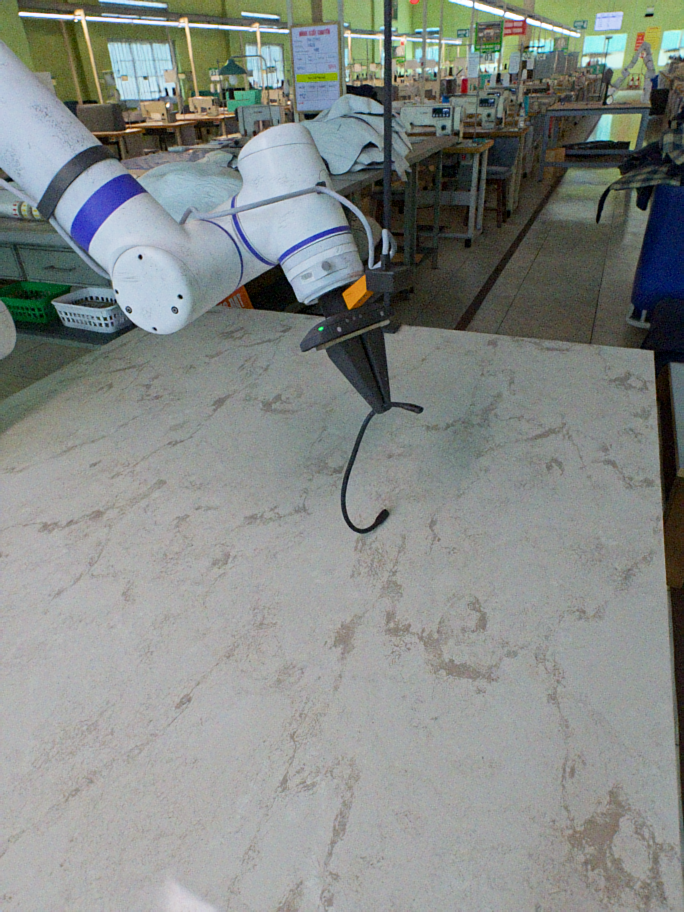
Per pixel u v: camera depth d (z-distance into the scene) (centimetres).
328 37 493.4
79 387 134.3
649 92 718.2
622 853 51.0
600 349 139.1
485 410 117.1
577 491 93.9
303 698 65.0
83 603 78.4
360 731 61.5
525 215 591.9
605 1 2520.5
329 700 64.7
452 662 68.1
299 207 70.7
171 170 212.1
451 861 51.1
